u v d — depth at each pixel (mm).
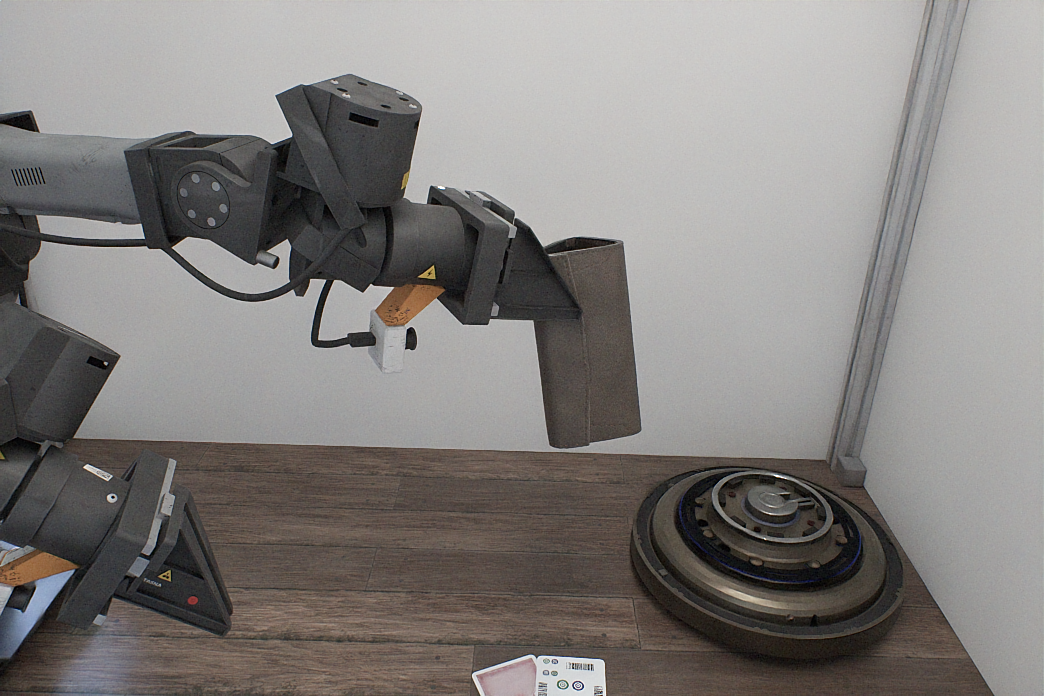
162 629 781
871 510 980
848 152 904
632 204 932
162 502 508
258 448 1069
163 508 502
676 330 999
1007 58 741
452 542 907
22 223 635
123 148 527
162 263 971
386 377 1033
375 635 781
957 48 829
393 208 527
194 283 982
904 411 921
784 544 789
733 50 860
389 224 528
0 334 474
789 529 815
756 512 827
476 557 886
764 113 887
